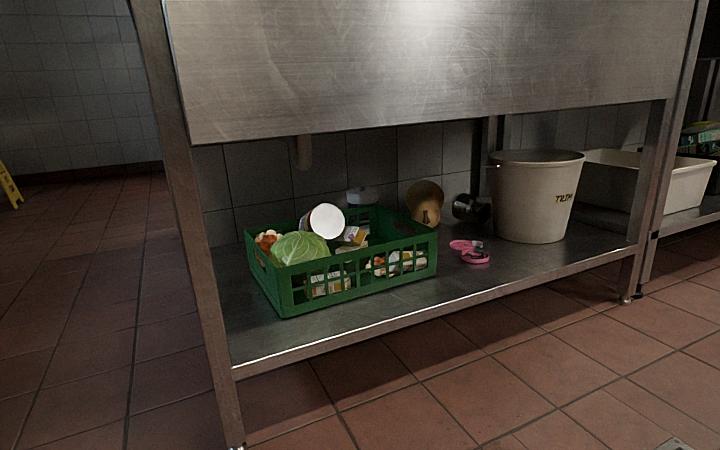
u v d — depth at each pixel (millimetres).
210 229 1294
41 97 3358
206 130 568
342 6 596
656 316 1144
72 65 3380
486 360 1003
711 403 837
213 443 806
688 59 1005
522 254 1104
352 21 609
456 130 1580
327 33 598
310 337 786
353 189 1308
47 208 2728
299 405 892
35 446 826
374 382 950
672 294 1252
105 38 3419
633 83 908
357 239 1029
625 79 893
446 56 692
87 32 3359
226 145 1241
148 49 526
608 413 826
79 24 3322
